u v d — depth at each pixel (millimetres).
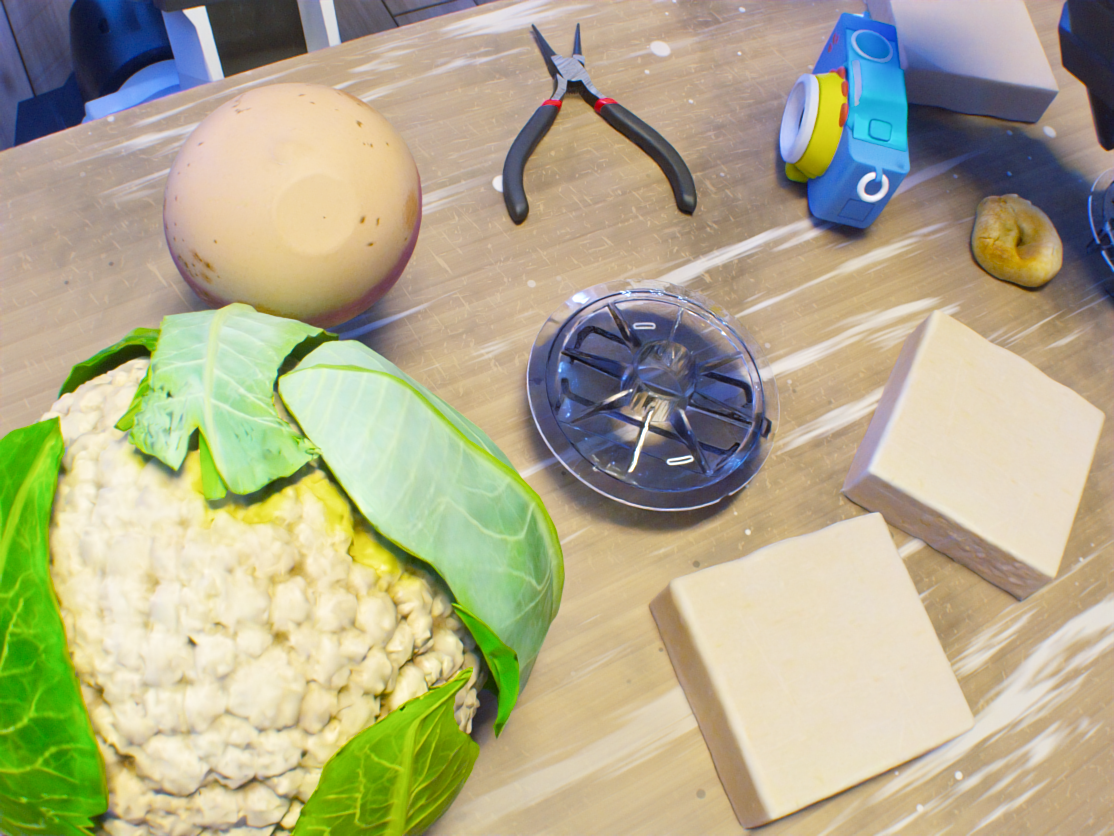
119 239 450
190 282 366
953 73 554
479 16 545
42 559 257
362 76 513
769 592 404
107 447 278
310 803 268
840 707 389
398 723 275
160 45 1189
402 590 291
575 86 528
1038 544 435
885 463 438
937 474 441
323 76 509
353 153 353
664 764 395
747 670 389
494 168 502
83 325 429
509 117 518
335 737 274
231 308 321
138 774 262
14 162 458
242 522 272
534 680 401
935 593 446
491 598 306
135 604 258
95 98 1205
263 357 295
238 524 270
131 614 258
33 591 254
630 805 386
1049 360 514
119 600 258
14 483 266
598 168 513
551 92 530
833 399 480
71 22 1239
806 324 495
